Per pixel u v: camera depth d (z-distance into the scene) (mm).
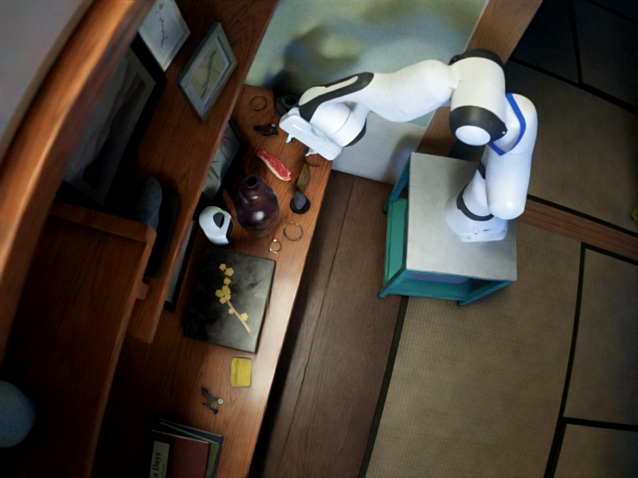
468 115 812
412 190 1467
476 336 1877
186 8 1071
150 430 1163
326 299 1897
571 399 1807
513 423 1775
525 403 1800
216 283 1303
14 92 275
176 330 1327
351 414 1772
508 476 1708
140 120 936
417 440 1750
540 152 2143
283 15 1189
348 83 992
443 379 1823
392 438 1750
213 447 1184
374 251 1962
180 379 1288
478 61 841
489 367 1842
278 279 1383
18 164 285
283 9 1165
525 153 942
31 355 670
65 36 311
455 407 1791
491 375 1832
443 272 1397
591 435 1758
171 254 890
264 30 1065
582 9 2509
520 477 1706
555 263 1982
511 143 908
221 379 1294
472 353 1856
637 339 1891
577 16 2480
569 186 2099
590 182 2114
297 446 1728
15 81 272
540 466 1719
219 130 970
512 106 842
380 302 1902
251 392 1288
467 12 1000
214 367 1303
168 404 1265
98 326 692
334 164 2012
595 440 1751
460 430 1764
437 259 1407
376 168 1945
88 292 706
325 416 1766
